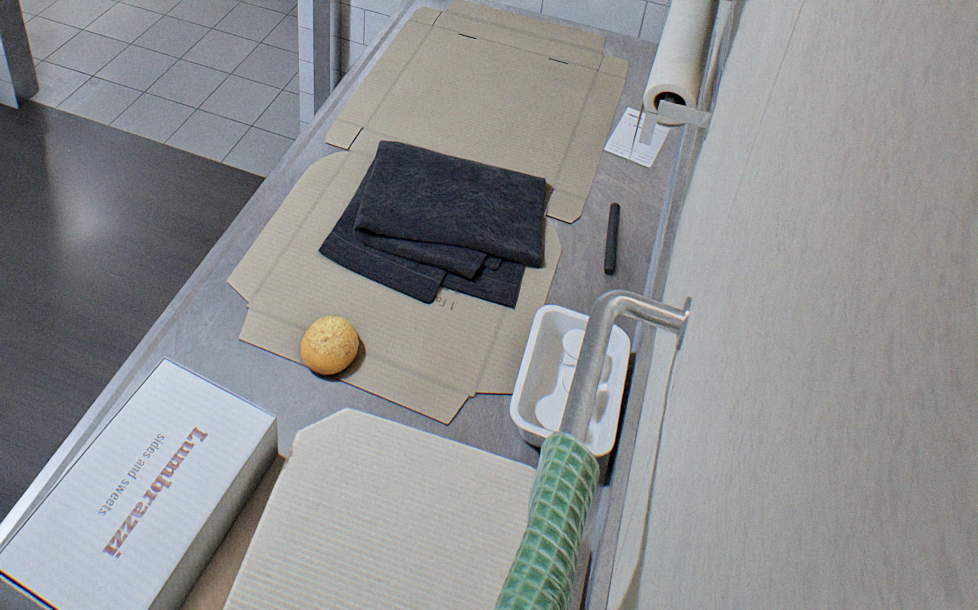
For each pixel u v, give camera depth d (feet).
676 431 2.066
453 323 4.027
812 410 0.885
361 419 3.526
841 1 1.320
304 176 4.721
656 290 4.010
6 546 3.015
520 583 1.932
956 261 0.608
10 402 6.803
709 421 1.570
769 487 0.995
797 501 0.868
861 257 0.841
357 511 3.251
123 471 3.193
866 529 0.669
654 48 5.864
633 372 3.752
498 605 1.926
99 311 7.464
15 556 2.980
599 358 2.398
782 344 1.102
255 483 3.383
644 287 4.265
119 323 7.379
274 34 10.758
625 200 4.720
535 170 4.849
